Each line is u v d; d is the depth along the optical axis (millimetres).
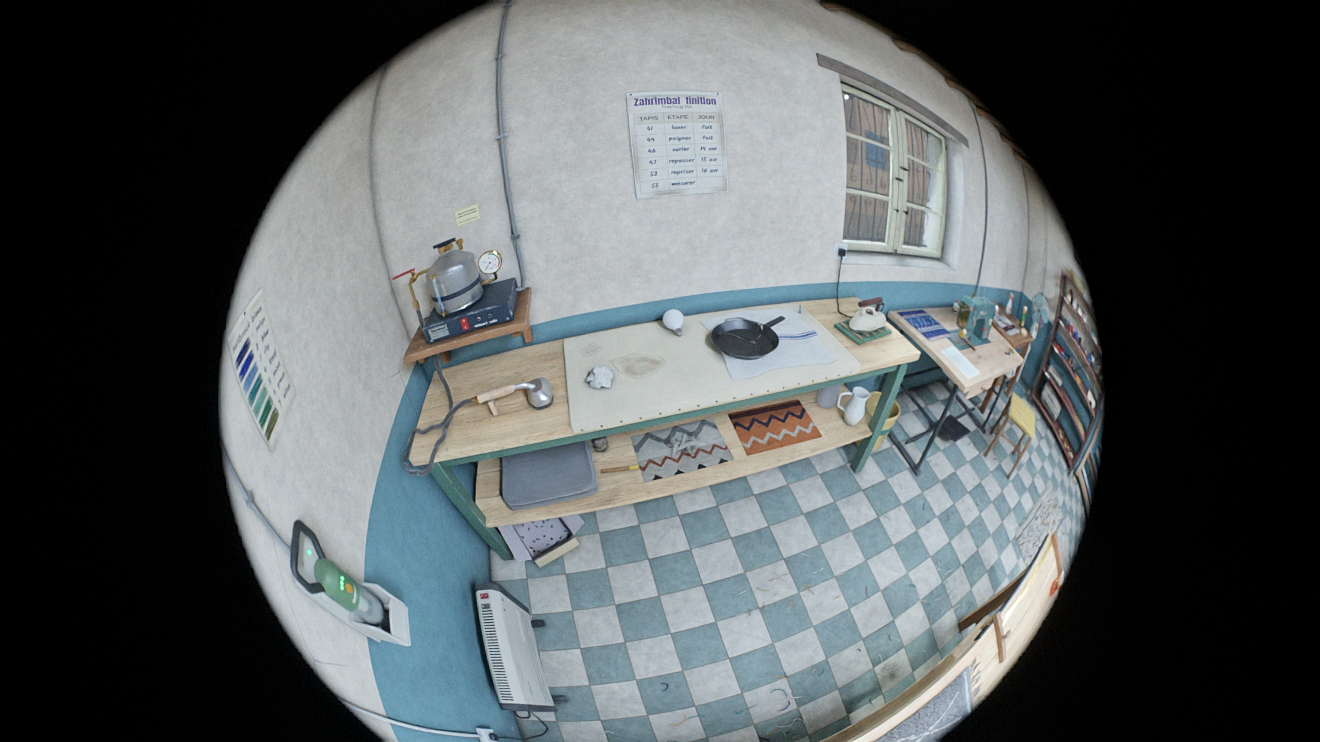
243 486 179
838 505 1795
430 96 618
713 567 1618
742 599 1480
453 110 726
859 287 1684
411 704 432
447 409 1226
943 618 1113
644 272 1413
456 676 796
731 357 1324
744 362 1301
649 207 1235
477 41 478
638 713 1066
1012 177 1072
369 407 903
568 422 1148
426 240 1056
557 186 1094
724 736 937
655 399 1186
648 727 1004
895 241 1711
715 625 1394
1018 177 1034
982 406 2128
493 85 711
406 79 459
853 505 1780
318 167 339
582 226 1225
